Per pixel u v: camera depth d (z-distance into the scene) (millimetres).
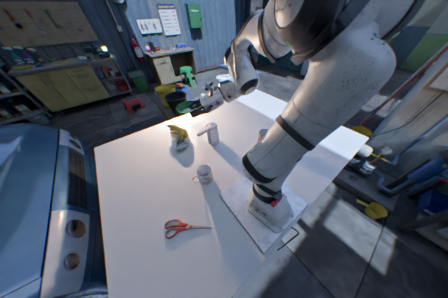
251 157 364
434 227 1186
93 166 1197
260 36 331
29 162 841
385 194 1411
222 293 460
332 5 155
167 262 520
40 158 893
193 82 4044
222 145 965
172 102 1749
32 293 504
